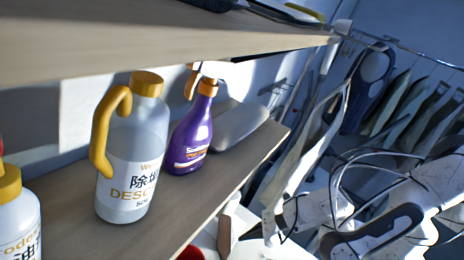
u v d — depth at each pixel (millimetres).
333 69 2705
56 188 381
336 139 2878
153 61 120
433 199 620
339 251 632
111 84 420
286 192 843
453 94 2173
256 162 610
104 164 289
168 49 124
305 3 1087
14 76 74
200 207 438
